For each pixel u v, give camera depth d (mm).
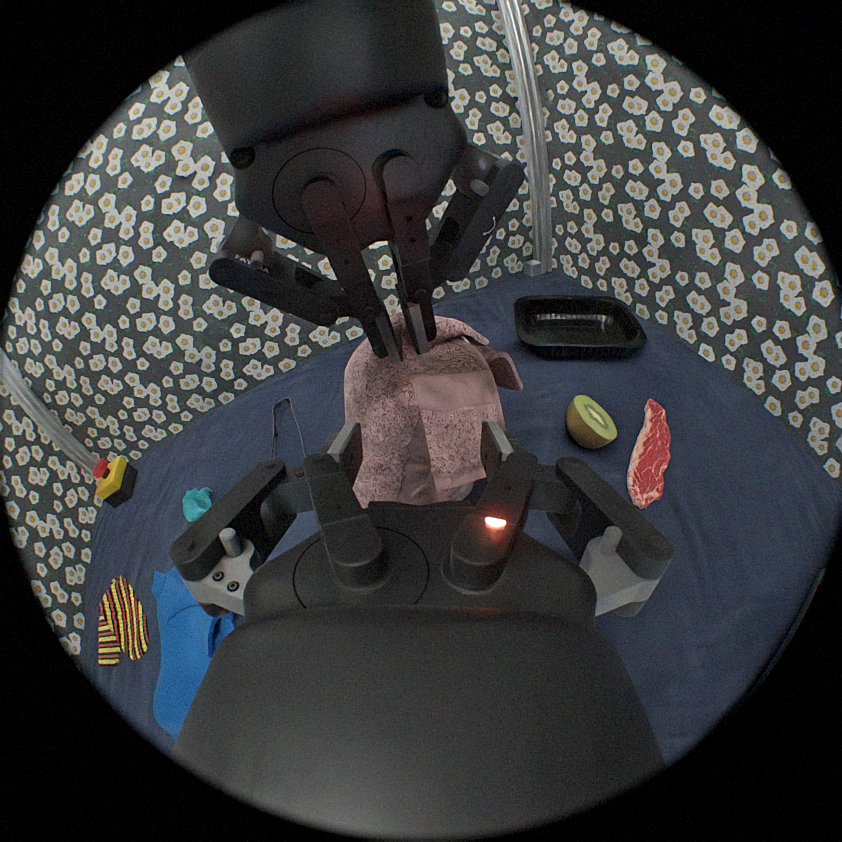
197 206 285
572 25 163
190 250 318
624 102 217
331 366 491
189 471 393
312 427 401
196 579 58
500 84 313
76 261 214
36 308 196
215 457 402
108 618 195
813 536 129
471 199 112
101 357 318
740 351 270
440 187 92
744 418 255
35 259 158
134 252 270
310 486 85
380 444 186
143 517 344
